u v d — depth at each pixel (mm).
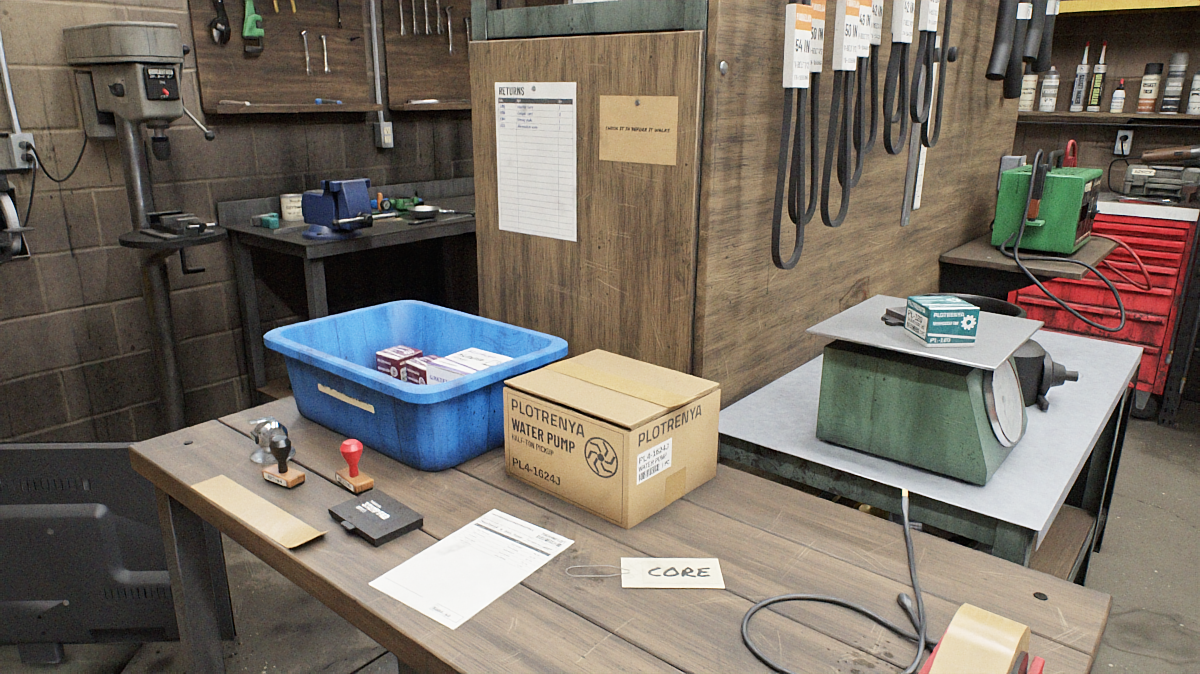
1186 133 3630
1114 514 2803
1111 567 2489
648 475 1066
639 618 879
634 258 1292
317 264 2828
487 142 1450
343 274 3622
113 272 2882
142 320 2990
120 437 3009
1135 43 3674
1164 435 3454
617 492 1053
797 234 1224
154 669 2027
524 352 1403
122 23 2292
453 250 4096
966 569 973
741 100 1207
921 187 1906
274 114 3231
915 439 1127
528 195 1413
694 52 1140
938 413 1098
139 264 2681
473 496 1140
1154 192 3557
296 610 2259
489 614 884
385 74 3595
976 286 2134
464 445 1228
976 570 971
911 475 1124
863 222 1677
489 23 1403
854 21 1193
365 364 1541
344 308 3660
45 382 2782
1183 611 2280
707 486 1173
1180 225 3331
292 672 2019
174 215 2512
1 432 2708
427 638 845
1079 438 1248
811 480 1190
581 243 1358
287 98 3239
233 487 1160
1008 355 1062
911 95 1459
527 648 831
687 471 1140
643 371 1209
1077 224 2073
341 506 1083
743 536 1042
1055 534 1730
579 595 918
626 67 1220
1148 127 3712
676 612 889
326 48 3328
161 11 2840
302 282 3471
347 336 1504
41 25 2578
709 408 1151
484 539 1029
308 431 1353
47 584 1961
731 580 948
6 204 2306
